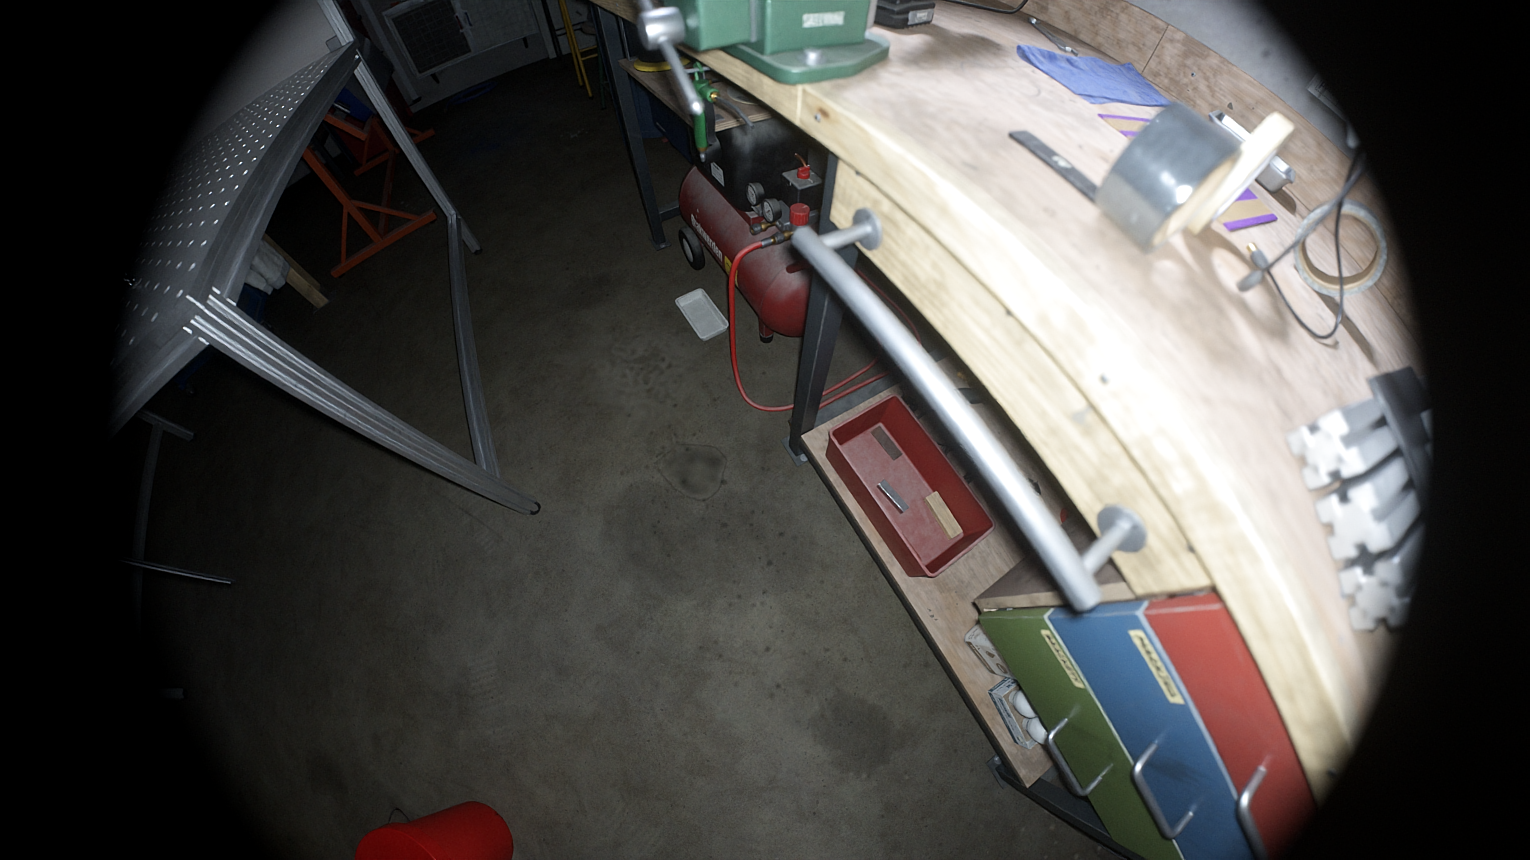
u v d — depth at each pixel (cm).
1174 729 25.5
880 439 96.4
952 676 79.0
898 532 75.6
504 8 191.1
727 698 87.9
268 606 87.3
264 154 33.2
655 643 92.6
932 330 130.5
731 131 78.6
